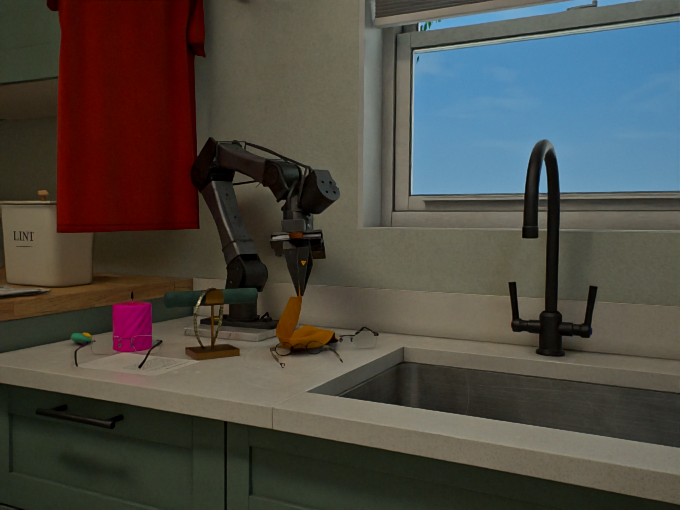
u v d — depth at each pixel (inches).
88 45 52.23
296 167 54.49
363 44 59.16
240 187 66.03
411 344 53.46
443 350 51.22
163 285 64.77
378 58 61.96
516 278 54.01
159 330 59.43
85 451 44.60
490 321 54.53
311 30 61.48
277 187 53.21
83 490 44.63
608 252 50.75
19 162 80.53
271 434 37.32
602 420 46.03
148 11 57.60
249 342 53.88
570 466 28.63
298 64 62.29
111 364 45.60
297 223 48.27
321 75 61.24
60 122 49.96
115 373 43.03
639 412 44.97
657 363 47.29
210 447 39.35
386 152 63.15
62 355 48.60
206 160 59.28
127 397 40.33
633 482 27.53
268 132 64.19
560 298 52.52
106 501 43.49
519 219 57.76
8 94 64.02
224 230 58.28
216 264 67.87
